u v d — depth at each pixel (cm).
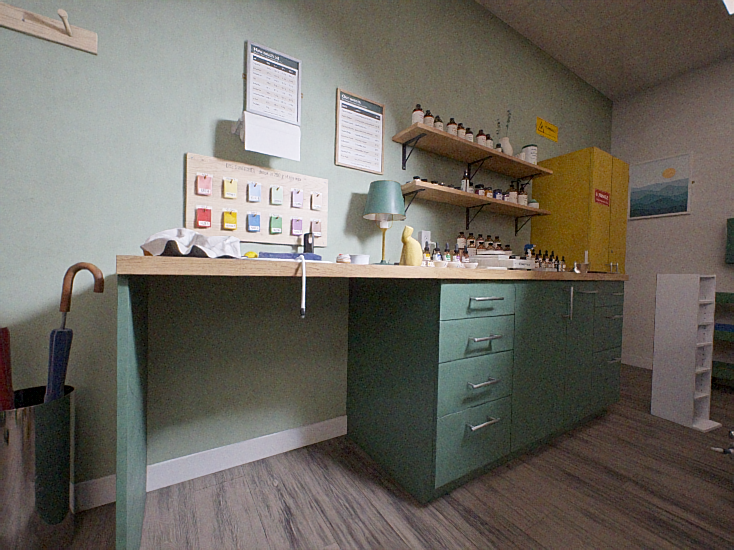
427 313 116.4
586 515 115.2
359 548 99.2
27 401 100.2
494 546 101.1
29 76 102.1
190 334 128.9
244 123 125.2
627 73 286.7
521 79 244.5
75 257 109.4
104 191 113.0
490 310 126.1
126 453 64.4
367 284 152.1
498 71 229.2
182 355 127.6
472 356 121.2
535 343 144.4
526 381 141.5
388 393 136.7
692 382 184.1
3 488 84.8
